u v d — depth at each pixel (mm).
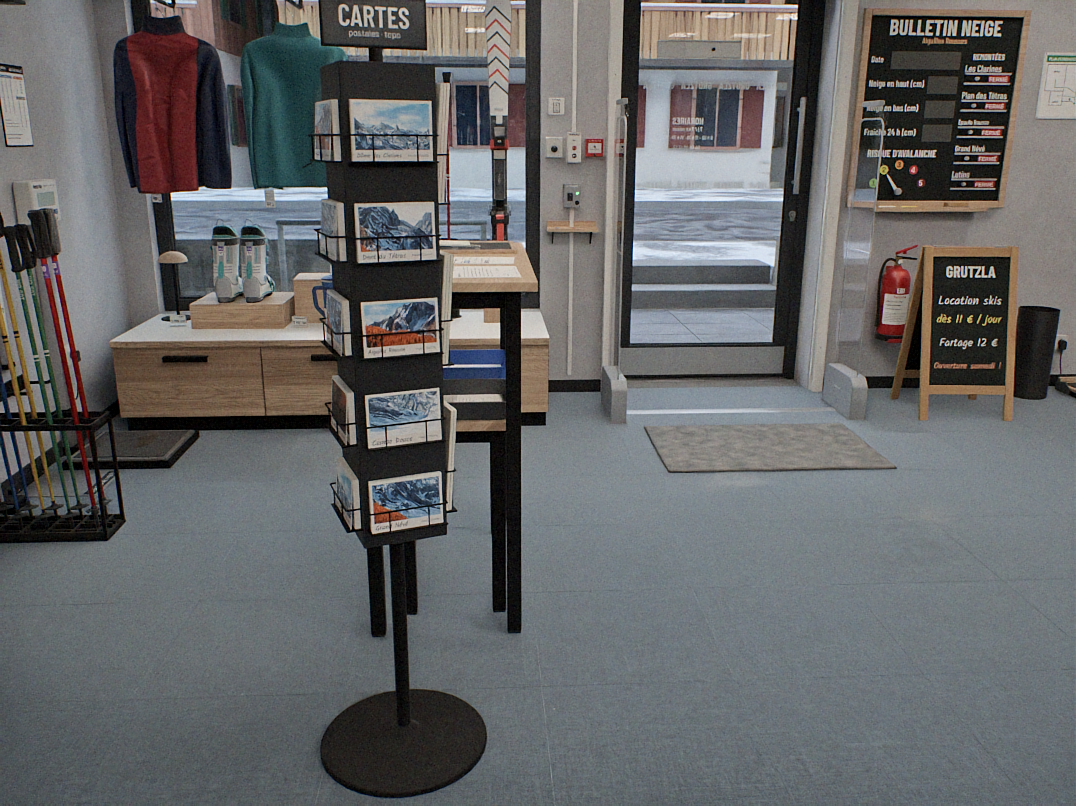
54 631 2560
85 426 3018
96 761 2028
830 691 2300
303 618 2636
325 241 1700
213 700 2250
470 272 2395
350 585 2832
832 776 1992
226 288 4388
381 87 1624
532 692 2289
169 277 4795
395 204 1673
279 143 4166
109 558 3005
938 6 4583
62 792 1931
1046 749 2085
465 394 2699
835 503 3493
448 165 4414
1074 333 5114
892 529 3261
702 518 3348
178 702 2241
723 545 3125
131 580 2856
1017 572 2941
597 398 4893
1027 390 4904
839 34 4590
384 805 1898
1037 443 4200
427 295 1757
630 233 5029
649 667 2400
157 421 4296
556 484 3670
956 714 2210
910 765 2029
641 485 3664
